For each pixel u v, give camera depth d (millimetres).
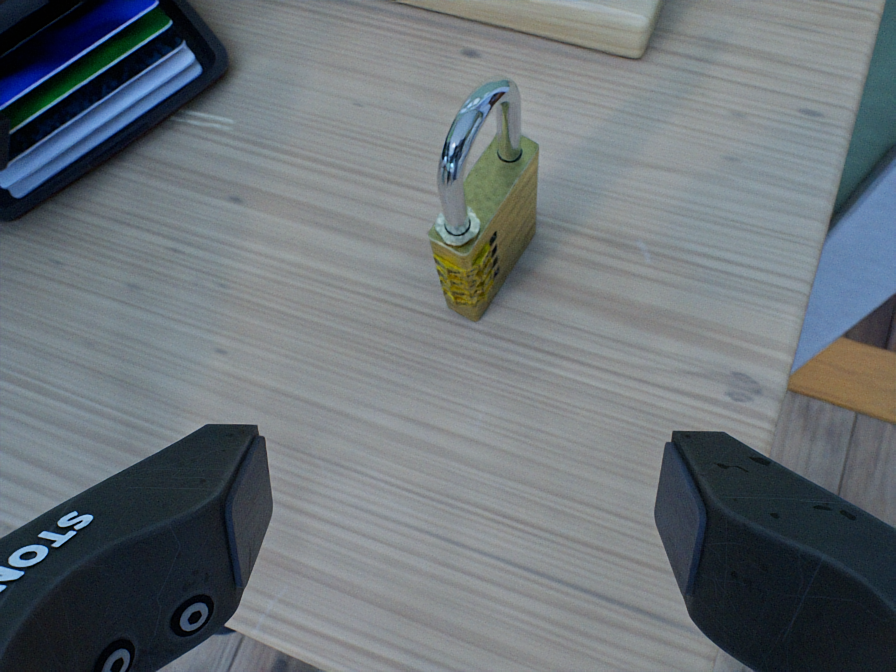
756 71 263
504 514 222
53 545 86
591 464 224
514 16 269
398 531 223
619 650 207
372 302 248
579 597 212
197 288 256
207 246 261
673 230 246
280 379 243
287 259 257
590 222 250
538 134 263
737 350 231
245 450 110
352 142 270
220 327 251
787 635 93
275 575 223
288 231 260
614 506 220
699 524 99
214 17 295
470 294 219
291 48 286
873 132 484
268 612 219
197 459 106
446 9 279
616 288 242
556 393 232
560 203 253
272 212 263
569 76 270
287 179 267
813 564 87
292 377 243
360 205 261
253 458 110
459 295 221
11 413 248
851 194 550
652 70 267
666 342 234
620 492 221
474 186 199
